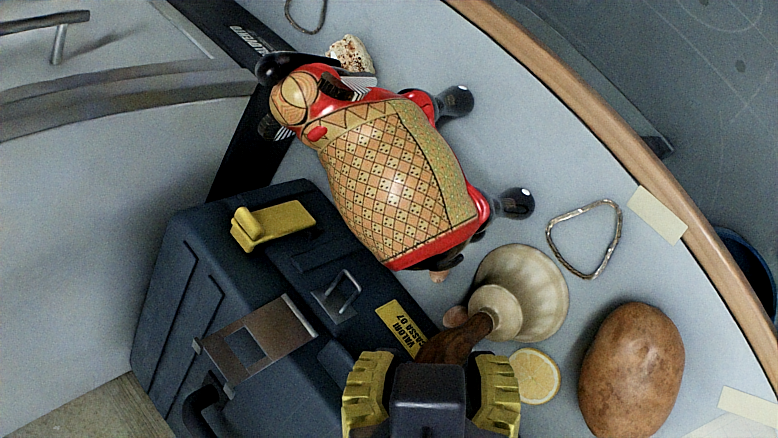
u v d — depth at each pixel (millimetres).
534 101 308
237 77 347
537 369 405
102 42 309
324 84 250
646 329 284
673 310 305
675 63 768
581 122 294
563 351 384
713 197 858
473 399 240
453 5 307
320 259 424
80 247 394
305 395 371
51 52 281
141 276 508
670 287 300
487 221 311
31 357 478
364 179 280
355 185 285
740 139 746
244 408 439
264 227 392
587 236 330
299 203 425
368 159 276
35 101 248
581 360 375
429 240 289
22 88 249
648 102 864
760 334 261
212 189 461
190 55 344
